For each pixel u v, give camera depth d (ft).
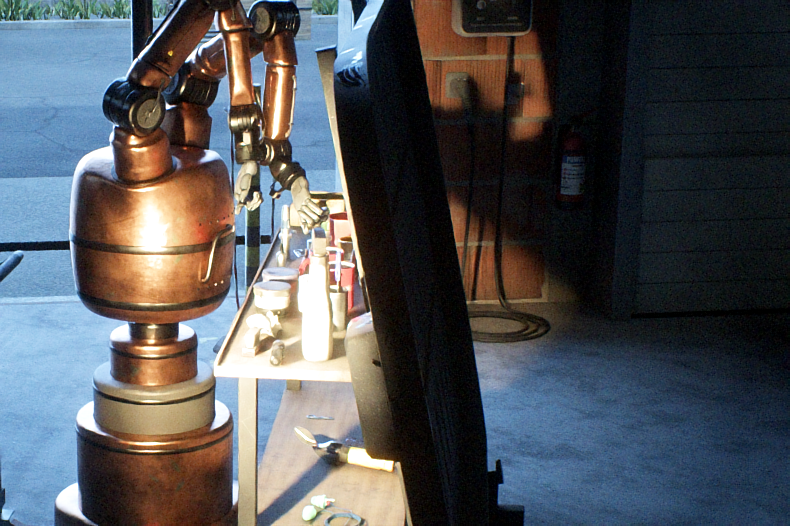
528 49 22.181
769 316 22.373
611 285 22.138
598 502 16.334
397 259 10.204
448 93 22.180
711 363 20.467
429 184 16.633
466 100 21.664
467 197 22.636
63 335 21.766
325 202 15.026
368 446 10.669
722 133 21.874
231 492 13.992
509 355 20.828
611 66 21.885
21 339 21.609
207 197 13.014
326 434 14.583
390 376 10.451
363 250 10.272
